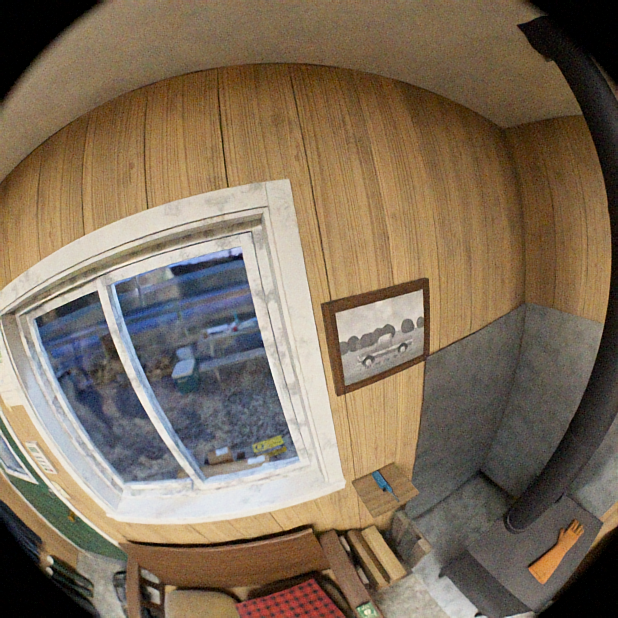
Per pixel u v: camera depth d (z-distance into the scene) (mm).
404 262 624
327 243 544
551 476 327
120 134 314
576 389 607
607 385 207
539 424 831
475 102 528
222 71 348
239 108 399
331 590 561
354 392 667
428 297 650
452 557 721
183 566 535
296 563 697
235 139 420
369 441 747
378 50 340
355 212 548
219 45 256
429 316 668
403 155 552
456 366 771
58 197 286
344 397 660
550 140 466
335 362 596
